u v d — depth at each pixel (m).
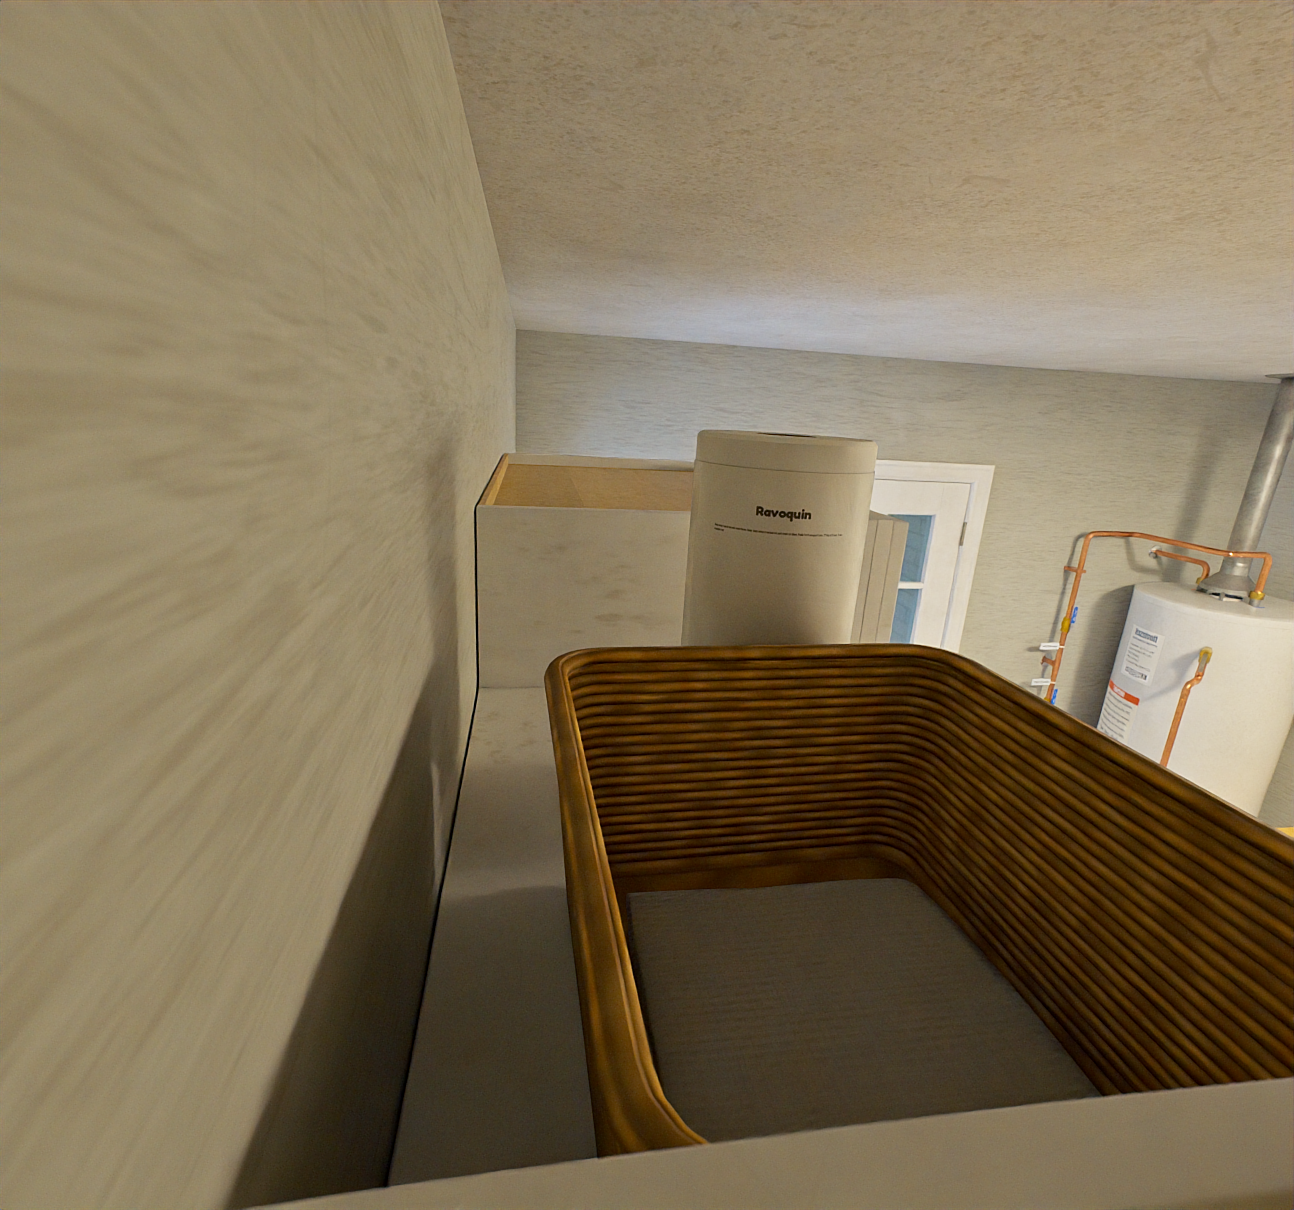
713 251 0.965
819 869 0.448
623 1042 0.154
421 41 0.337
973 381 2.488
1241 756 2.423
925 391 2.471
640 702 0.412
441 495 0.422
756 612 0.449
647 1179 0.095
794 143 0.566
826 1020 0.305
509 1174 0.094
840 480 0.427
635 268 1.117
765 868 0.446
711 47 0.425
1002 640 2.832
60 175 0.082
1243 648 2.332
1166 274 0.959
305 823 0.169
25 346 0.076
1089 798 0.326
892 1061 0.287
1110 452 2.660
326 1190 0.192
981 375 2.487
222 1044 0.125
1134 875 0.301
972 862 0.399
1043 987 0.344
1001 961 0.372
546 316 1.823
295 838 0.162
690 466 1.394
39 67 0.079
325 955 0.187
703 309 1.532
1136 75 0.436
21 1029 0.076
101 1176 0.091
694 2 0.380
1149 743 2.559
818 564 0.440
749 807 0.442
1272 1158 0.103
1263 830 0.255
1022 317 1.386
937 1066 0.287
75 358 0.084
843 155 0.586
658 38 0.418
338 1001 0.200
